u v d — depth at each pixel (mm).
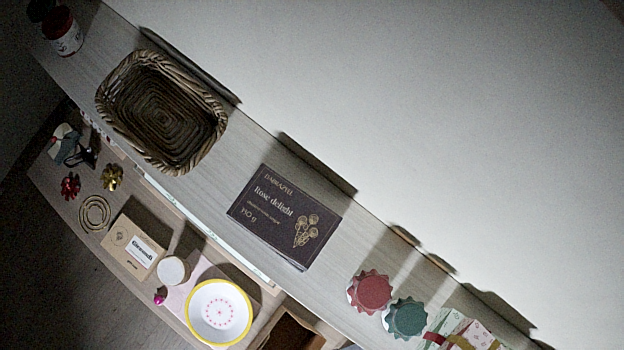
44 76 1909
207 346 1271
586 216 373
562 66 262
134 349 2010
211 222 787
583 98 269
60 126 1270
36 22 739
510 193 447
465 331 696
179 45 770
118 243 1253
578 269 461
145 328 2051
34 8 723
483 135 400
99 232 1301
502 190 454
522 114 336
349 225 824
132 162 1377
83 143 1363
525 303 677
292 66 549
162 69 810
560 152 335
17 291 1943
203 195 797
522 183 415
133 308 2067
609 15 198
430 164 522
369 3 353
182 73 776
